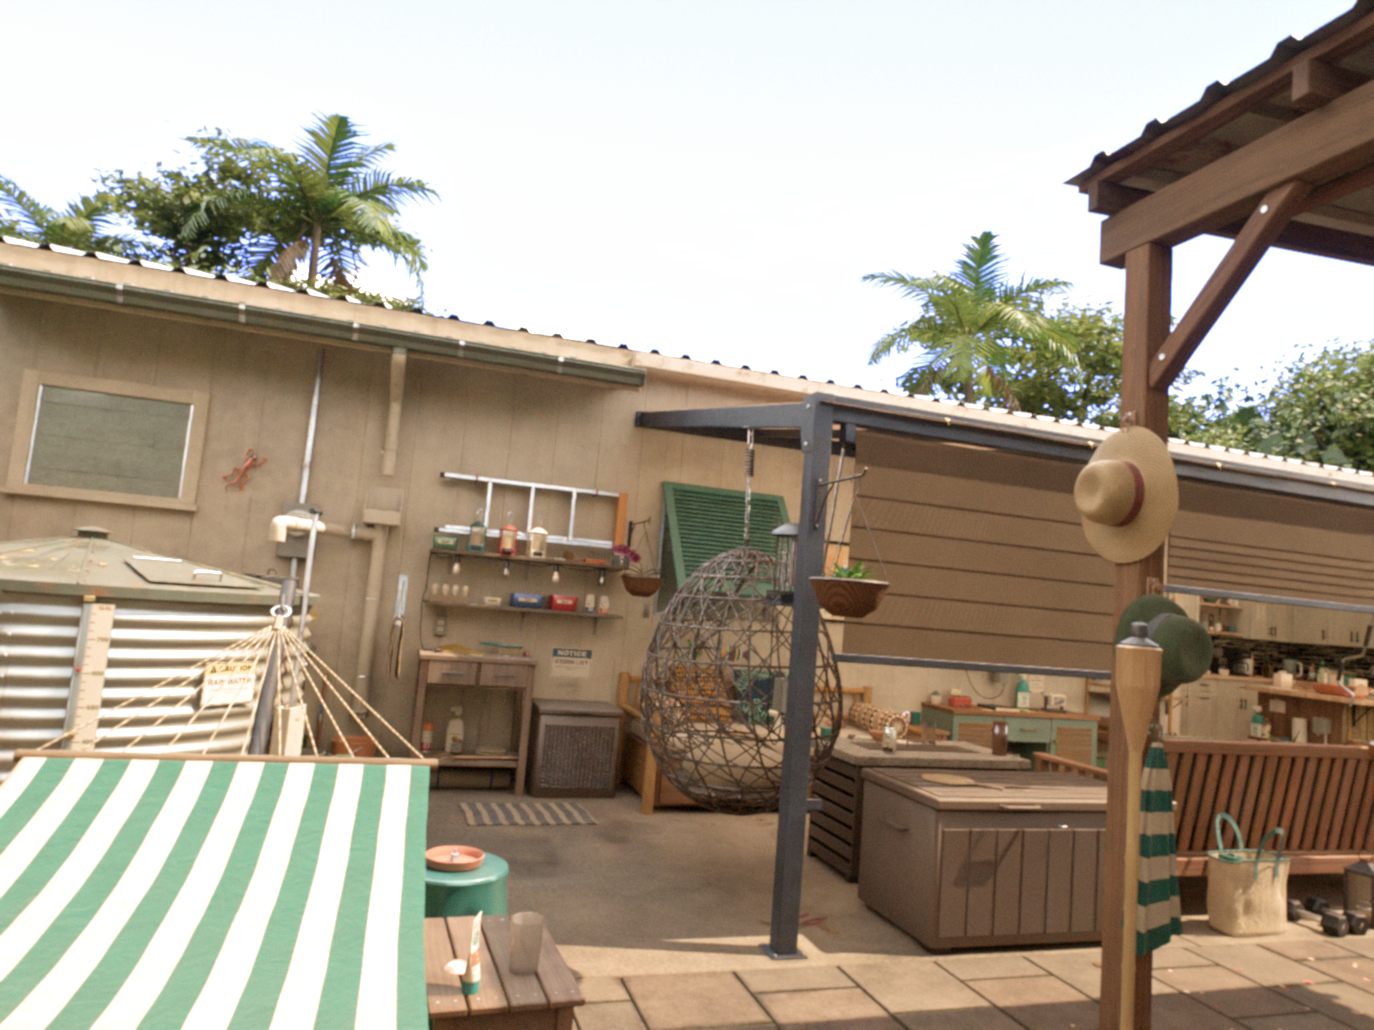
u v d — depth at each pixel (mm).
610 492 6169
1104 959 2353
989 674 7033
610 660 6087
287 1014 1224
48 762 1941
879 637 3459
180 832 1794
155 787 1932
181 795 1918
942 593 3558
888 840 3680
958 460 3620
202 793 1940
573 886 3798
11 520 5059
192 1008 1224
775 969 3098
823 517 3392
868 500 3478
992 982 3140
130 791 1904
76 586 3327
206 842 1770
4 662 3247
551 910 3489
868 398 6636
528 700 5425
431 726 5563
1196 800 4130
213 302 4908
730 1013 2732
